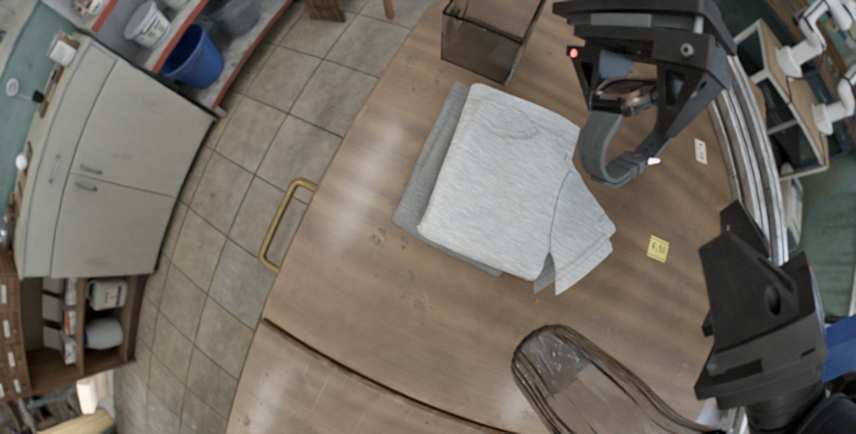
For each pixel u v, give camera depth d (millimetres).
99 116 582
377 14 1324
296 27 1325
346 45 1302
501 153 261
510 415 254
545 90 293
